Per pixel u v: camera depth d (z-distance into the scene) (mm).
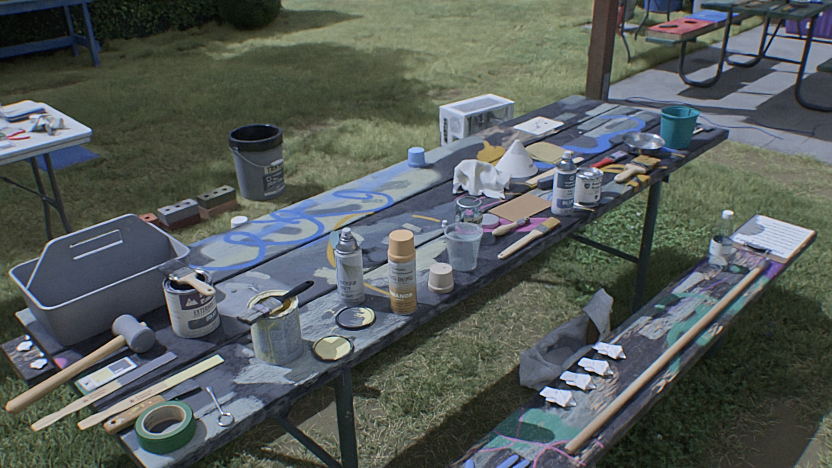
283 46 7386
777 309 2847
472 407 2436
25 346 2055
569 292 3099
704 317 2100
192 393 1410
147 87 6015
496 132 2746
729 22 5472
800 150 4537
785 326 2840
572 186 2048
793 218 3617
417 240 1968
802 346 2653
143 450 1272
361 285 1671
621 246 3357
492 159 2497
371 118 5206
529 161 2370
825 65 4707
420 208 2151
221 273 1827
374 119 5173
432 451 2262
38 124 2895
